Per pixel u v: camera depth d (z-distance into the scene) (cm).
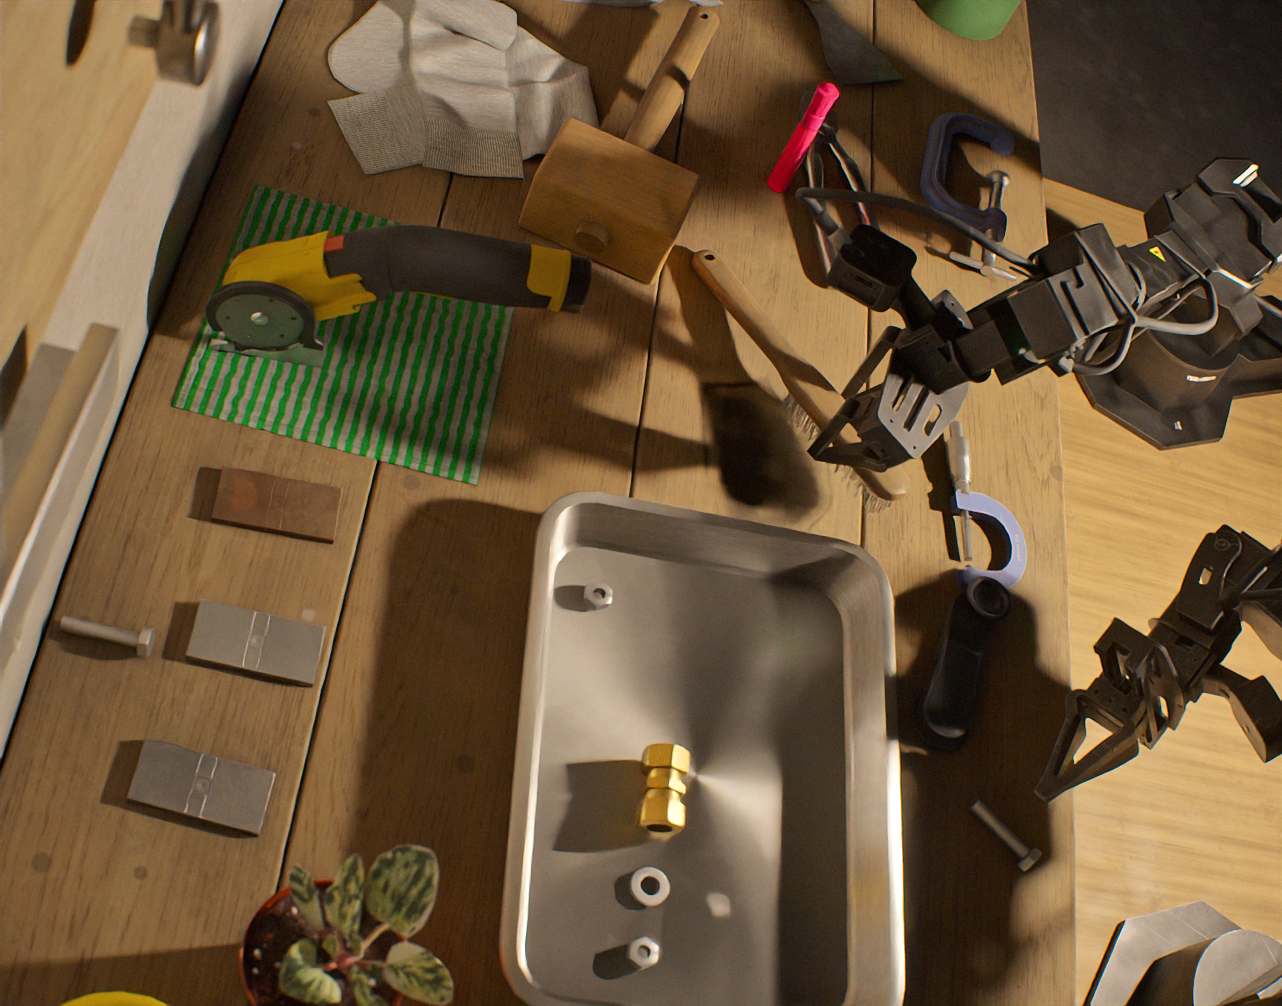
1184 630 98.9
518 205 115.0
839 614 104.3
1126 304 94.2
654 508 99.7
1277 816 128.3
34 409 63.2
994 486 114.3
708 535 101.1
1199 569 99.4
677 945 89.1
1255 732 93.6
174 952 80.8
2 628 49.6
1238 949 110.7
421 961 75.5
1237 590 95.9
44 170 53.9
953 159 132.4
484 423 104.0
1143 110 289.6
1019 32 145.9
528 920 87.4
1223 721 131.8
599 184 109.9
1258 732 92.8
